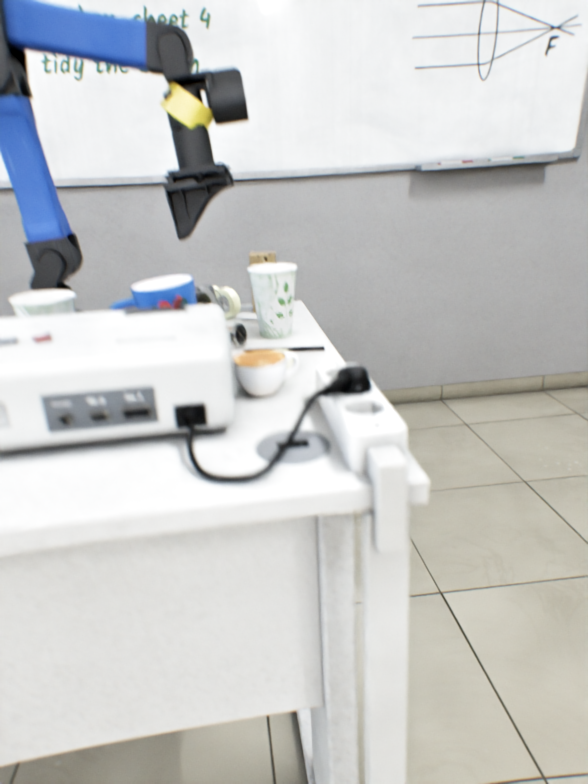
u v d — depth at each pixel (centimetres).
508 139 227.3
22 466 58.9
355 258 236.6
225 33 202.7
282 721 118.1
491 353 259.7
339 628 72.8
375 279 240.8
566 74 222.3
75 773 111.5
